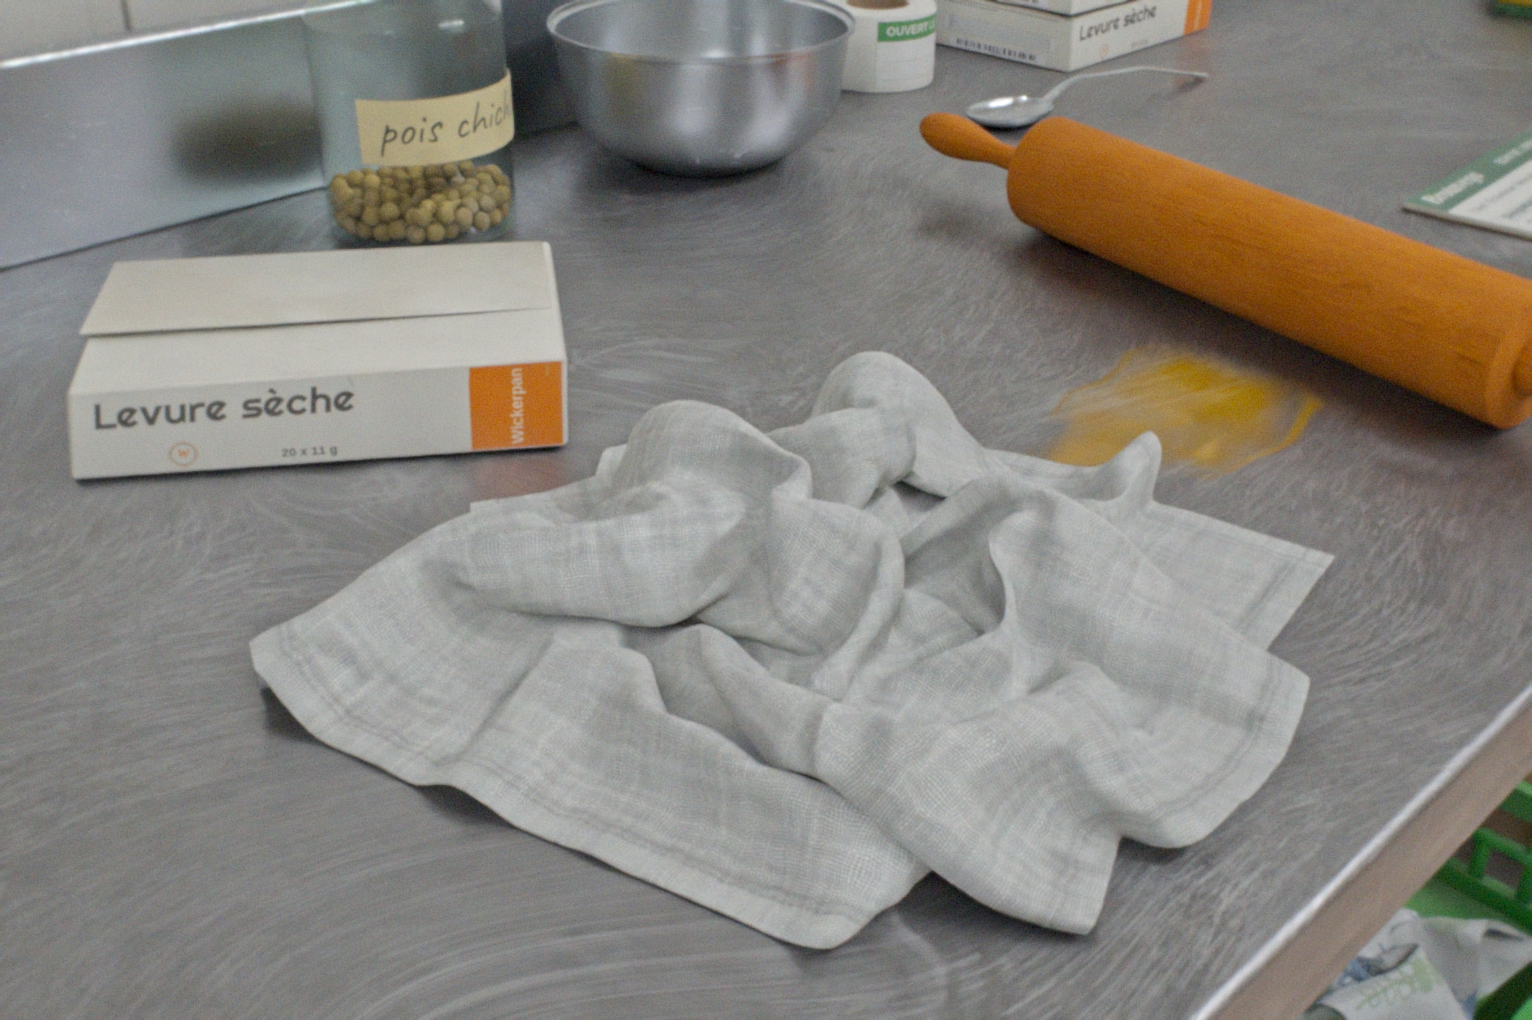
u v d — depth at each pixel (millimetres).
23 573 515
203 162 790
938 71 1051
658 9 922
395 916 384
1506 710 458
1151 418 615
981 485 491
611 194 837
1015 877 381
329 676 450
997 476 490
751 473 496
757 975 369
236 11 807
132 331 588
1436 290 602
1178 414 618
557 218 805
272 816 415
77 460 562
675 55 934
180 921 382
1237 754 437
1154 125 949
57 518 545
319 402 566
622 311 703
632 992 364
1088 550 472
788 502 456
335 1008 359
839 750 389
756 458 492
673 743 416
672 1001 362
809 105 828
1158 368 654
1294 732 448
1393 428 610
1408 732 448
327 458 576
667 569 467
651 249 768
